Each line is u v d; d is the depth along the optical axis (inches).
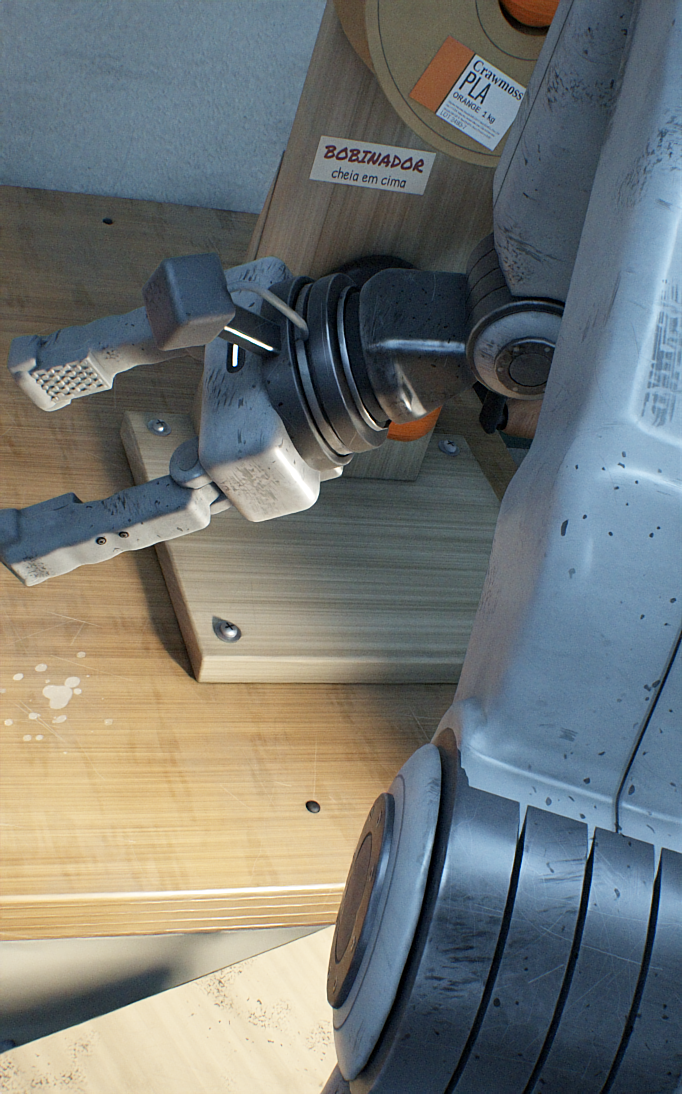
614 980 13.21
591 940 13.24
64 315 46.68
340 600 39.71
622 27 19.84
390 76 33.25
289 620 38.58
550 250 22.67
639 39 15.98
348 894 14.86
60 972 34.68
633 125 15.13
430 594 40.98
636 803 14.06
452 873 13.18
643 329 13.71
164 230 52.11
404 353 24.28
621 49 20.09
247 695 37.35
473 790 13.64
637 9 16.54
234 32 51.87
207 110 53.23
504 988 13.11
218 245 52.43
